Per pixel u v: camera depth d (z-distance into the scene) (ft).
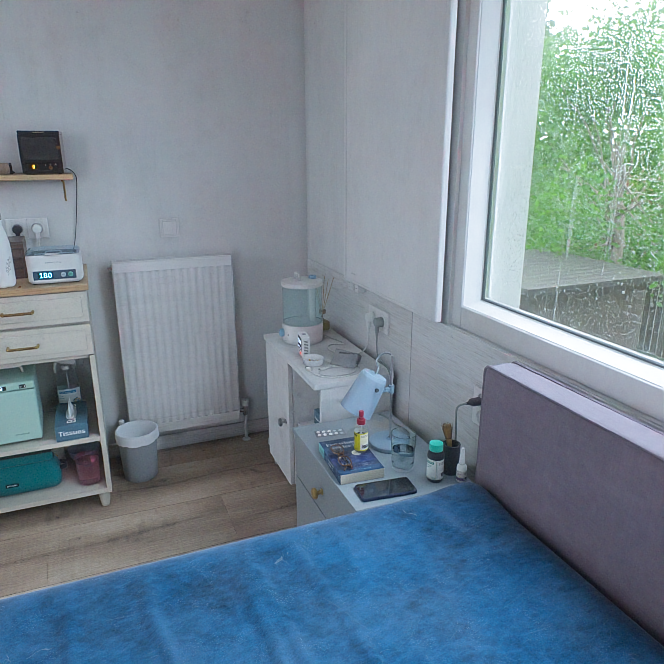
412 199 5.977
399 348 6.854
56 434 7.382
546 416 4.084
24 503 7.456
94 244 8.238
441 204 5.497
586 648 3.218
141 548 7.070
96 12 7.505
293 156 8.947
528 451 4.298
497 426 4.619
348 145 7.246
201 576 3.738
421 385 6.472
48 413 8.224
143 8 7.686
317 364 7.116
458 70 5.243
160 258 8.409
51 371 8.483
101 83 7.739
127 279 8.224
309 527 4.233
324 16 7.792
